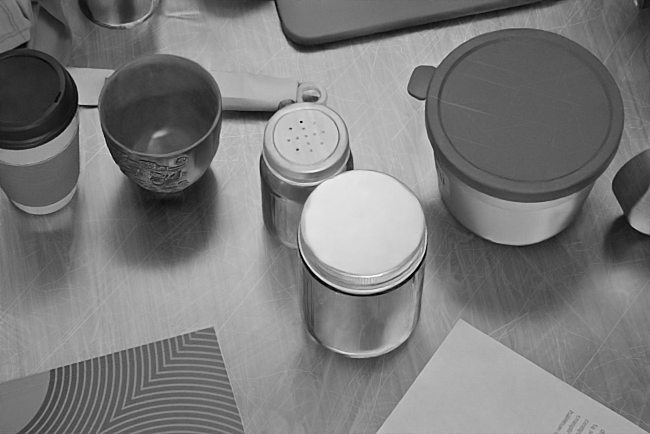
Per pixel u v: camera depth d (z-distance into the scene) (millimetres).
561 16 1164
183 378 1010
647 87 1136
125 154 1031
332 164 998
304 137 1006
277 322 1046
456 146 1015
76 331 1042
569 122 1024
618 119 1023
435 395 1022
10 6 1119
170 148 1096
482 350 1037
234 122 1119
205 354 1018
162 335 1041
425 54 1148
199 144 1029
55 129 997
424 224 965
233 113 1123
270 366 1031
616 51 1150
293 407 1018
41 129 991
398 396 1022
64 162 1033
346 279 952
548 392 1023
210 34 1154
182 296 1055
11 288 1056
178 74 1070
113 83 1054
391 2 1157
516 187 999
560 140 1018
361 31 1149
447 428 1011
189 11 1164
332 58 1145
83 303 1052
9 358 1032
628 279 1063
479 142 1017
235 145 1110
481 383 1026
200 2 1168
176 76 1072
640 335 1044
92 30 1155
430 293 1057
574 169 1008
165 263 1066
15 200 1065
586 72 1043
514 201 1006
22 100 998
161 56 1060
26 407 1000
